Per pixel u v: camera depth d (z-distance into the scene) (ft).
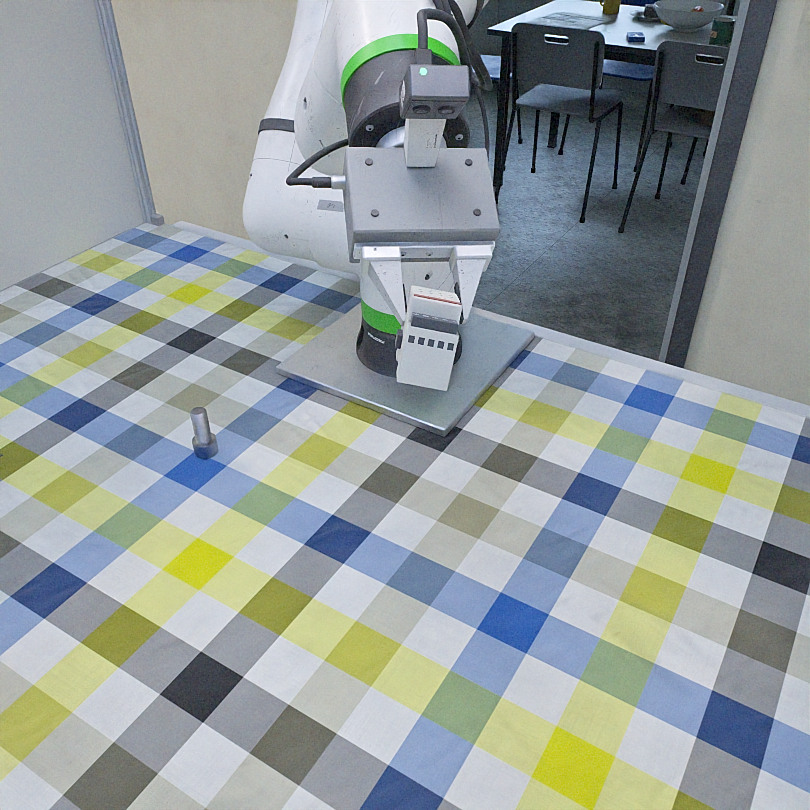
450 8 2.125
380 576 2.719
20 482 3.112
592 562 2.764
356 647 2.489
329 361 3.702
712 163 6.338
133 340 3.942
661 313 9.597
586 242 11.179
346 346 3.805
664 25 11.458
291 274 4.493
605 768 2.172
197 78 8.736
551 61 10.805
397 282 1.916
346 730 2.265
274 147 3.415
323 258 3.432
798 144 5.838
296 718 2.296
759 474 3.123
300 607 2.615
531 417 3.424
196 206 9.861
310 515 2.956
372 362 3.614
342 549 2.819
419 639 2.511
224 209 9.609
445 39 2.092
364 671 2.420
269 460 3.208
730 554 2.790
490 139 14.686
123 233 4.942
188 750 2.221
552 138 14.191
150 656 2.468
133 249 4.761
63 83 4.290
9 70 4.014
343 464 3.185
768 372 6.891
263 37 7.961
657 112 15.909
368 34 2.059
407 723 2.281
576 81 10.813
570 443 3.282
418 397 3.471
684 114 11.031
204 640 2.514
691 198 12.408
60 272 4.528
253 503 3.009
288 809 2.088
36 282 4.433
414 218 1.934
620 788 2.128
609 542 2.838
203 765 2.186
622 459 3.200
